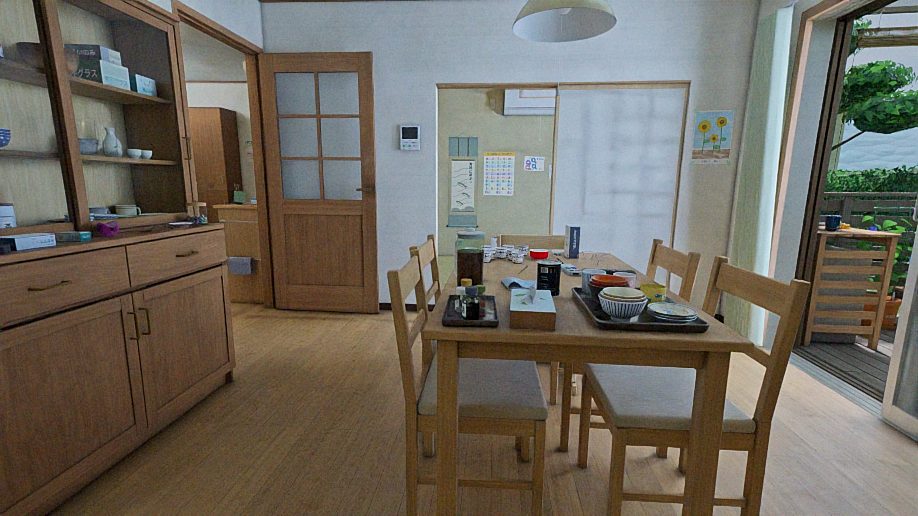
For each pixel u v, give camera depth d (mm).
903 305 2152
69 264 1555
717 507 1617
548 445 1969
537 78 3548
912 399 2116
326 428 2087
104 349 1707
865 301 3144
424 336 1208
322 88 3591
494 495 1655
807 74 2865
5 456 1387
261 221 3882
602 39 3460
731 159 3540
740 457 1911
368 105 3557
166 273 1999
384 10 3553
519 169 6559
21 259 1404
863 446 2015
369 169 3648
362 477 1748
